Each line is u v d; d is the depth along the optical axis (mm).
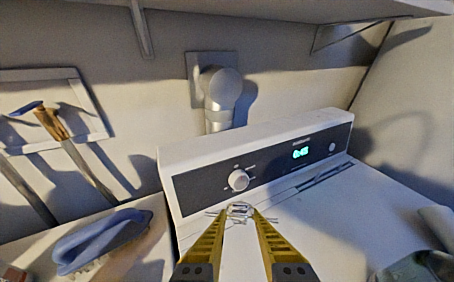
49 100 299
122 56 316
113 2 254
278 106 601
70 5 253
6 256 294
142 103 379
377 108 546
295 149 438
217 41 380
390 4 242
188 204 334
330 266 286
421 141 462
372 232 340
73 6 255
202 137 385
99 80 320
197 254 99
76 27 268
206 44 373
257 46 433
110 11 276
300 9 285
